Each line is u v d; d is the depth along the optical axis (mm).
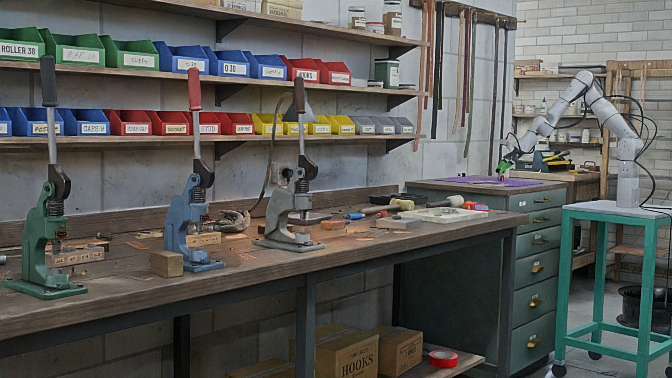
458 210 2929
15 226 2033
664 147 5572
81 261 1828
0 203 2018
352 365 2684
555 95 6093
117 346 2348
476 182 3474
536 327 3546
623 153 3457
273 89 2802
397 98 3343
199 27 2503
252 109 2723
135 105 2330
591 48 5879
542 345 3619
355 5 3142
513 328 3348
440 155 3770
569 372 3664
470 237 2777
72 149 2174
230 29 2522
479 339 3331
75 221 2175
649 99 5188
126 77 2223
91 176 2229
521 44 6256
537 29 6157
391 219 2586
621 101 5502
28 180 2075
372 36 2962
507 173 4368
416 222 2578
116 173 2296
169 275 1690
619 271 5812
